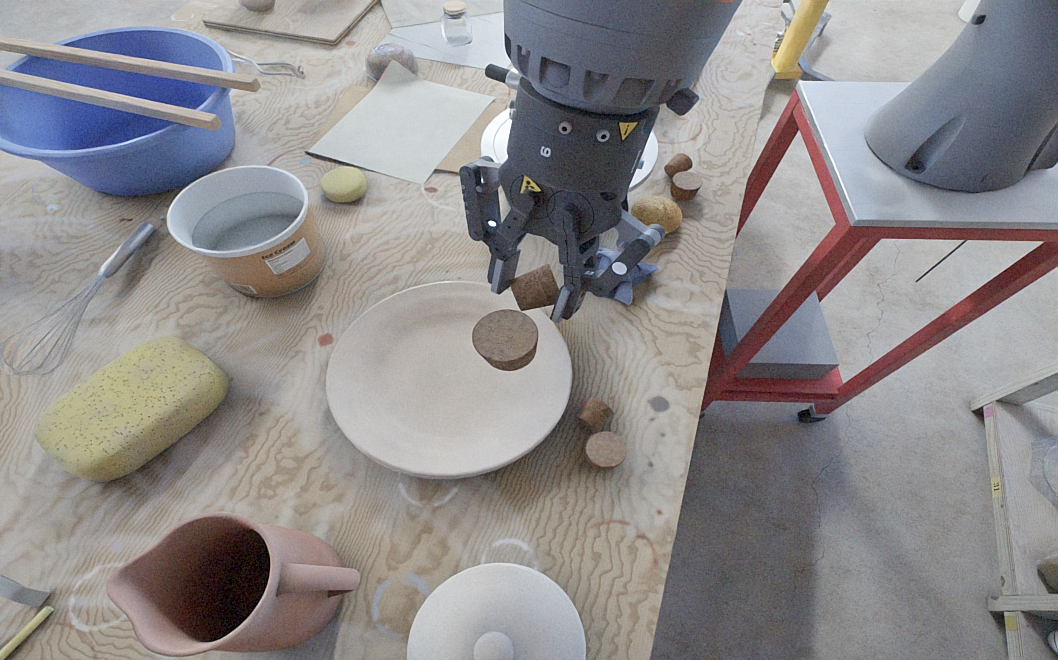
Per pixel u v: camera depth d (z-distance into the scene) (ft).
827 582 4.514
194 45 2.948
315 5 3.809
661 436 2.132
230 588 1.799
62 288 2.537
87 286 2.432
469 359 2.246
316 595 1.585
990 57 2.306
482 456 1.968
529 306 1.319
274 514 1.976
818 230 6.636
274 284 2.409
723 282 2.541
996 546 4.661
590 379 2.268
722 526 4.760
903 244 6.509
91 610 1.810
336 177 2.815
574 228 1.073
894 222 2.597
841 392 4.625
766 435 5.212
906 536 4.708
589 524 1.953
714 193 2.859
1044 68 2.229
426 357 2.252
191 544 1.480
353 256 2.635
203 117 2.438
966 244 6.505
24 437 2.140
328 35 3.601
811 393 4.696
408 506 1.990
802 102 3.137
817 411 4.994
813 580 4.523
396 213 2.790
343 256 2.636
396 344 2.286
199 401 2.078
